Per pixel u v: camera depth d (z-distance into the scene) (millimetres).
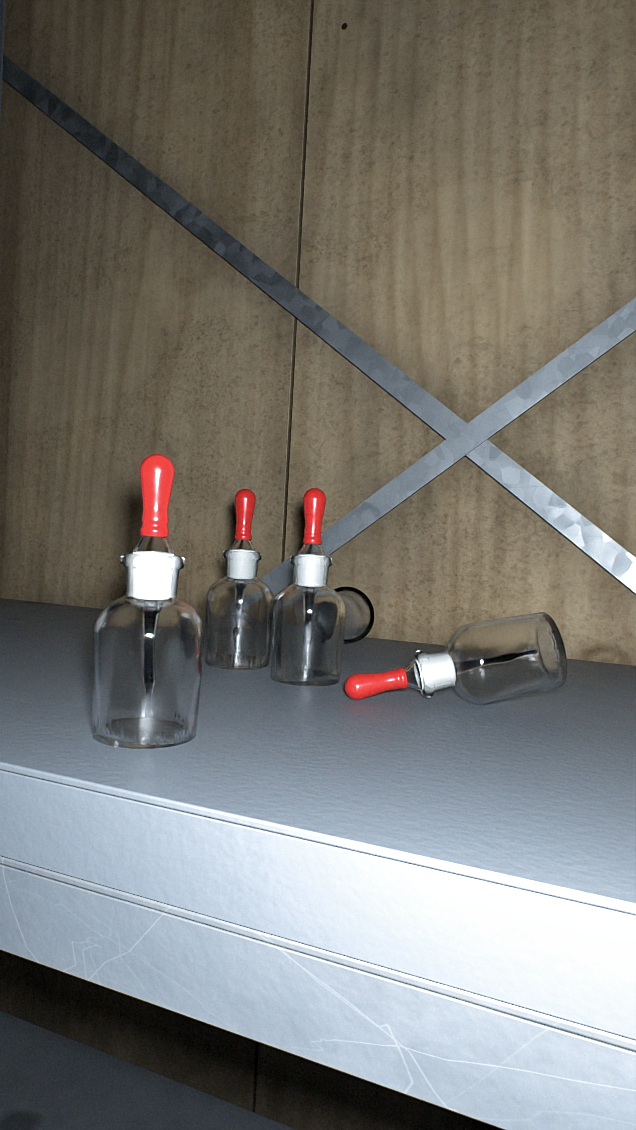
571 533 630
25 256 906
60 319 885
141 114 837
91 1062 804
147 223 835
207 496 806
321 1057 221
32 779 265
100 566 864
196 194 809
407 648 633
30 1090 760
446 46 699
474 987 203
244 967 231
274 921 227
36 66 897
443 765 297
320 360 752
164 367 827
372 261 730
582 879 199
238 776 269
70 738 306
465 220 693
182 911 240
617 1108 188
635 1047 187
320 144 751
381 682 408
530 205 670
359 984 216
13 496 916
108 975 252
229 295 794
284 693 420
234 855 232
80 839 256
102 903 253
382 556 727
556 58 660
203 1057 812
